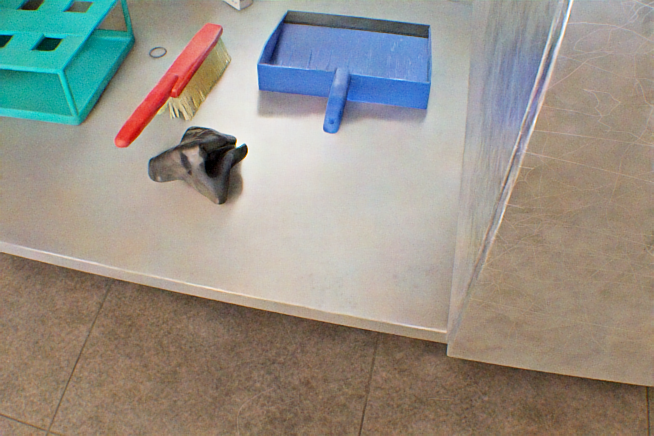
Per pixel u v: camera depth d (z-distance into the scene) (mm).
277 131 851
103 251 724
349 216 761
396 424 782
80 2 1067
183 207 767
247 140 840
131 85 913
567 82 356
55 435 758
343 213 764
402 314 678
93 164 812
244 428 776
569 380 816
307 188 788
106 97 897
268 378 821
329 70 929
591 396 800
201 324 870
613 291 501
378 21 1016
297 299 688
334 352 846
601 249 464
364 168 810
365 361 838
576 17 321
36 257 737
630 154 386
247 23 1012
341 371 828
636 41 322
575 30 328
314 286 699
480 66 765
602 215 435
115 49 965
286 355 842
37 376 810
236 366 831
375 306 684
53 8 870
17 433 756
